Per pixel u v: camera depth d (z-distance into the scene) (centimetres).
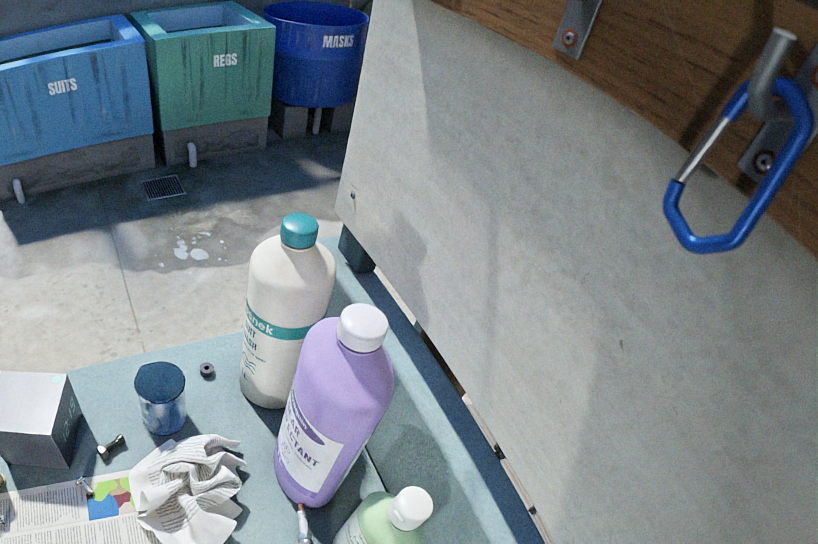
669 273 16.6
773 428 12.8
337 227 205.0
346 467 41.7
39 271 203.6
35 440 50.3
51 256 208.6
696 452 16.7
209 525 46.9
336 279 50.9
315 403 36.7
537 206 23.6
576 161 19.9
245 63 203.2
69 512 52.7
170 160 241.6
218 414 58.2
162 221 215.9
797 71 7.9
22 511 53.2
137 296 189.2
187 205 221.7
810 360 10.9
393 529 35.3
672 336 17.2
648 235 17.2
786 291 11.4
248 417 57.6
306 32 200.5
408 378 42.3
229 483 49.2
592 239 20.5
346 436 36.6
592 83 16.1
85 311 187.1
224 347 63.9
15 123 205.0
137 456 56.0
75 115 209.0
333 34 198.4
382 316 32.3
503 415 31.1
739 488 14.6
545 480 27.9
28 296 195.2
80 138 219.4
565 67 17.1
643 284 18.1
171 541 47.8
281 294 41.9
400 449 45.6
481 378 32.8
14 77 187.2
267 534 49.5
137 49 189.0
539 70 20.0
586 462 24.1
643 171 16.4
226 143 239.4
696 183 14.0
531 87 20.9
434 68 27.7
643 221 17.2
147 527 49.5
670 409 17.9
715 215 13.6
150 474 53.2
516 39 19.1
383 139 36.5
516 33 18.9
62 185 239.7
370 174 40.1
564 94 19.1
